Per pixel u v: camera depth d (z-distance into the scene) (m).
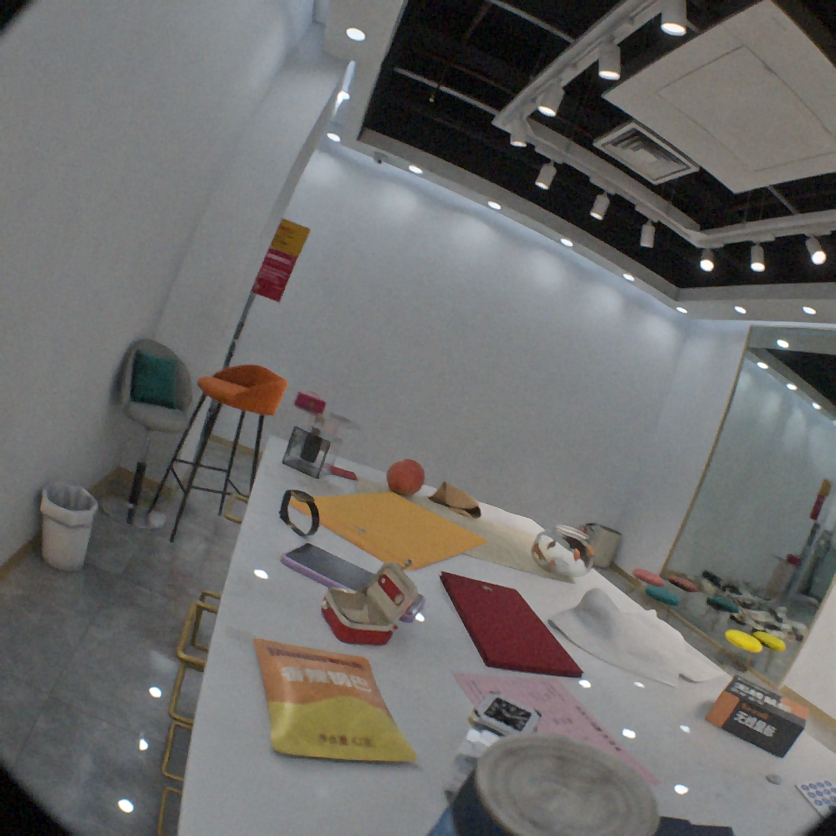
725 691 0.444
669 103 2.082
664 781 0.318
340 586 0.530
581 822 0.143
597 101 3.239
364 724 0.295
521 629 0.574
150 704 1.107
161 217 1.889
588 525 4.970
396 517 0.896
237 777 0.216
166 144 1.559
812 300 3.012
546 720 0.397
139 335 2.236
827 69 1.222
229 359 4.216
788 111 1.628
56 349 1.341
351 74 2.866
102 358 1.818
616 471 5.144
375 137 3.783
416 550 0.764
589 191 3.952
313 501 0.658
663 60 1.777
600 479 5.105
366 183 4.183
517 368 4.726
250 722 0.272
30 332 1.121
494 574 0.790
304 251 4.138
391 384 4.463
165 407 2.267
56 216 1.031
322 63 2.516
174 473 2.366
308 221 4.110
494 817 0.140
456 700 0.395
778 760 0.356
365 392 4.417
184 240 2.375
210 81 1.622
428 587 0.643
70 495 1.597
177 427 2.170
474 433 4.703
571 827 0.139
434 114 3.571
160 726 1.041
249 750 0.244
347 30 2.161
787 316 3.546
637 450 5.179
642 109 2.247
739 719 0.418
